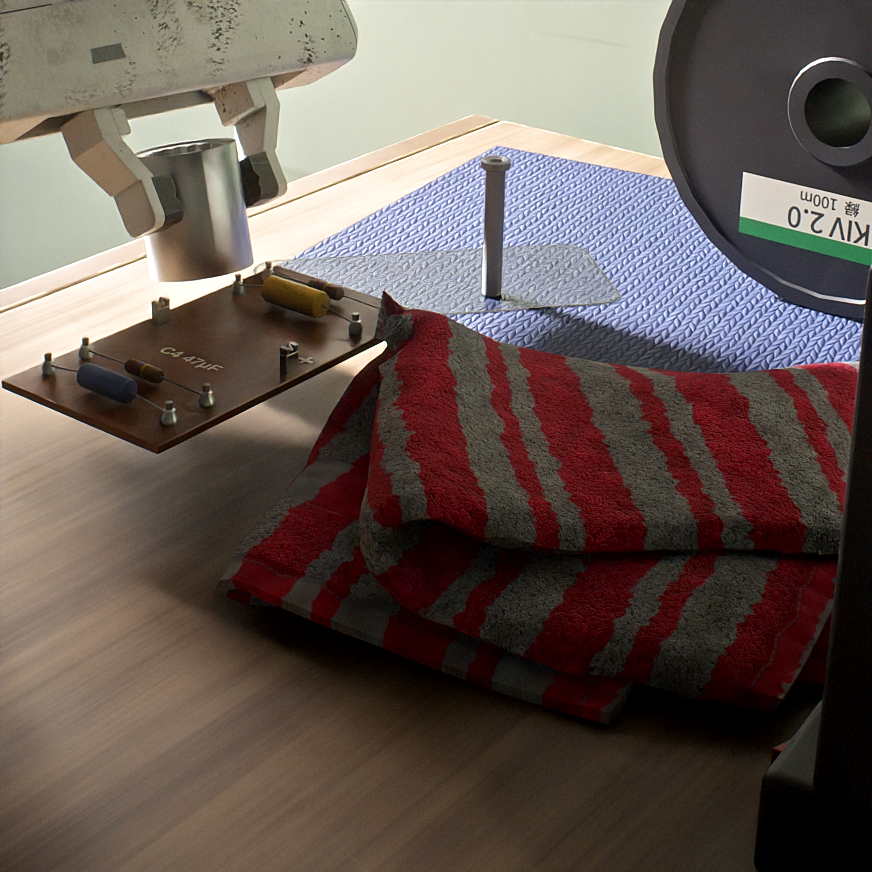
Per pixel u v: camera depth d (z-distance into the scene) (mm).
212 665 499
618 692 487
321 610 508
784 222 747
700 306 749
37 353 691
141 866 418
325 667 501
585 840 434
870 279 372
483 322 725
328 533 538
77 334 709
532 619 497
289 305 625
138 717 475
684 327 727
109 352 593
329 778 454
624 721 481
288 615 525
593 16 1009
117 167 655
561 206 859
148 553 555
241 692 488
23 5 639
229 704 482
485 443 556
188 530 569
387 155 936
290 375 582
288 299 625
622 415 585
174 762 457
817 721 434
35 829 429
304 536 536
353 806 443
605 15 1004
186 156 672
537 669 494
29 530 565
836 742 401
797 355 704
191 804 441
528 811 444
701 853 431
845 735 400
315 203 863
